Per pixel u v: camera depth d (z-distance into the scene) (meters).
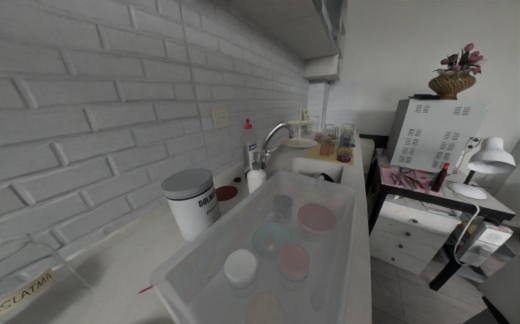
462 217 0.990
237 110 0.694
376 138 1.637
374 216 0.944
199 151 0.556
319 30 0.769
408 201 0.892
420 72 1.285
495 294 0.231
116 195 0.356
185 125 0.488
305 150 1.044
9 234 0.218
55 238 0.268
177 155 0.484
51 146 0.247
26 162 0.223
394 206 0.894
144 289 0.262
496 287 0.231
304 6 0.560
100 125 0.306
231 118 0.670
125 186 0.371
